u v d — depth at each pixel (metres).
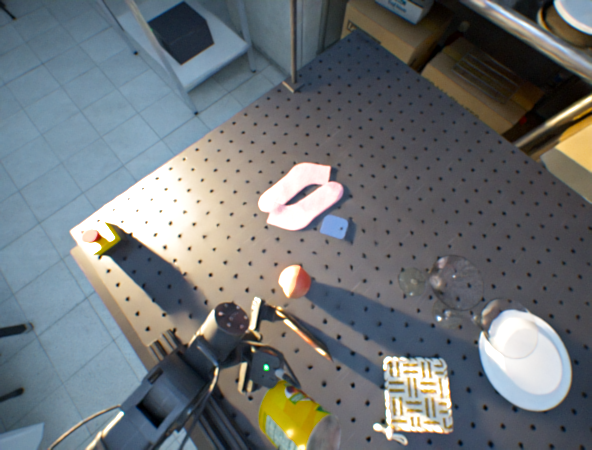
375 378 0.554
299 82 0.786
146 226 0.654
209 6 1.914
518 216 0.670
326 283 0.614
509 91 1.001
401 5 1.017
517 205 0.679
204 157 0.717
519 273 0.625
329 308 0.597
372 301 0.602
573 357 0.569
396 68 0.821
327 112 0.767
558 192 0.692
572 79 1.072
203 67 1.442
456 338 0.579
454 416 0.533
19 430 0.980
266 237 0.648
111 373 1.173
